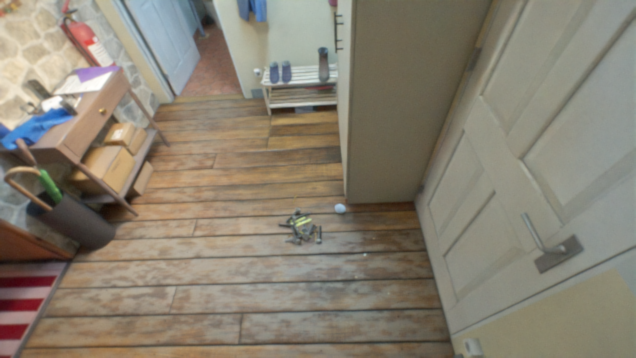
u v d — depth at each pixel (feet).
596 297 2.067
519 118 2.859
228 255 5.971
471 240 3.918
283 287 5.474
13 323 5.374
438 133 4.779
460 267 4.297
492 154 3.300
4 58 5.029
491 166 3.331
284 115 8.800
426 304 5.113
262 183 7.156
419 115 4.460
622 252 1.876
